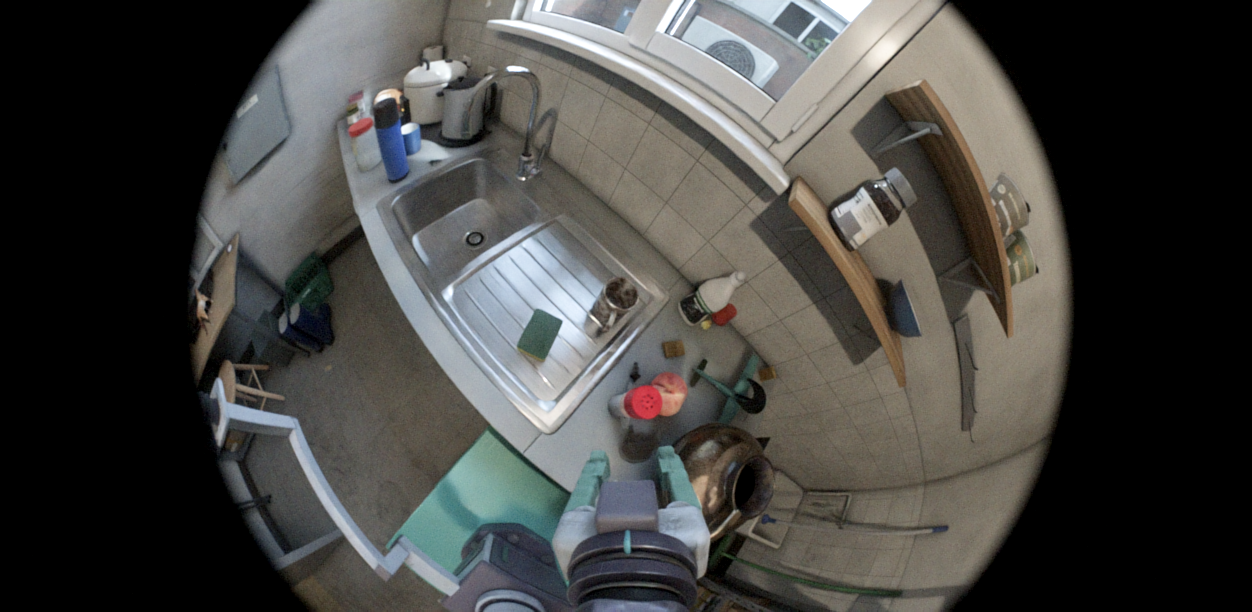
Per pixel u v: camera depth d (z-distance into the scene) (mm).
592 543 87
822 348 584
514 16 396
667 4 274
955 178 121
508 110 693
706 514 305
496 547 289
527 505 444
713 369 657
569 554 90
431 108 533
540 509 451
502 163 658
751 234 542
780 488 1240
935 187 195
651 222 699
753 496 334
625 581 64
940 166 150
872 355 479
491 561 235
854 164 303
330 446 538
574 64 465
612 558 77
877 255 366
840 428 688
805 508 1022
